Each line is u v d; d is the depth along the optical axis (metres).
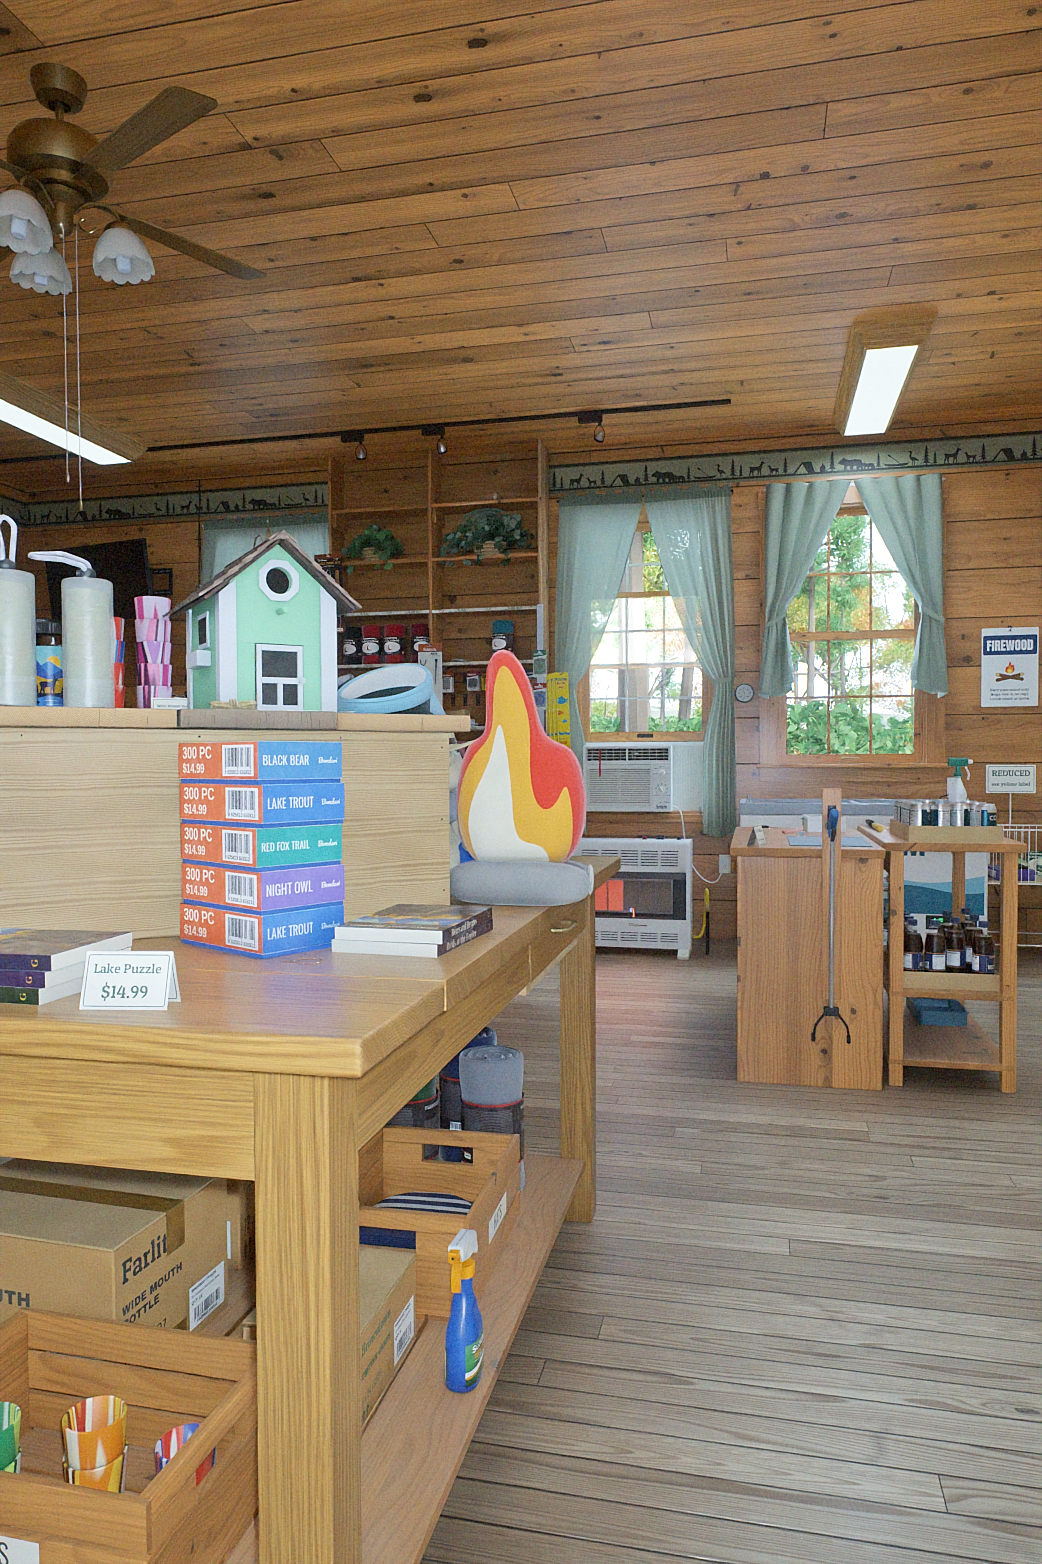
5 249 3.246
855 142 3.245
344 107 3.060
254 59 2.849
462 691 6.597
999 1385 1.789
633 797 6.248
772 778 6.173
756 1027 3.466
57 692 2.057
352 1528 0.988
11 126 3.143
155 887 1.369
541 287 4.229
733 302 4.376
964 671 5.929
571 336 4.718
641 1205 2.519
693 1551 1.417
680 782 6.349
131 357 4.938
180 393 5.423
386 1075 1.111
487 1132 2.109
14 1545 1.095
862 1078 3.393
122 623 2.148
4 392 5.180
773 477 6.138
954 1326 1.975
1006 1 2.644
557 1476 1.566
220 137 3.204
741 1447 1.630
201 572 6.935
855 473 6.032
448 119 3.119
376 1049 0.897
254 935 1.225
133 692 7.149
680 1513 1.488
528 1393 1.772
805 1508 1.497
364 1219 1.749
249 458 6.588
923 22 2.718
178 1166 0.979
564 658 6.365
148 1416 1.386
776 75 2.926
